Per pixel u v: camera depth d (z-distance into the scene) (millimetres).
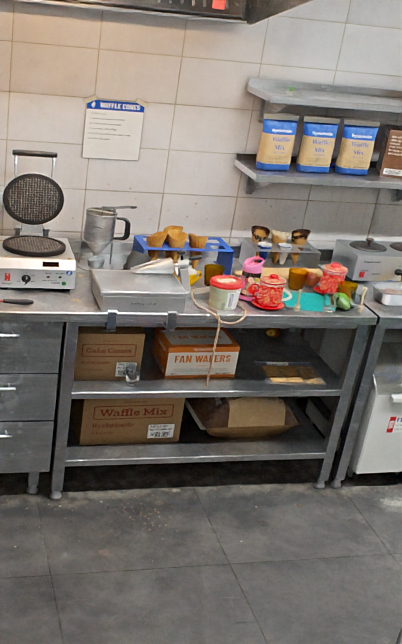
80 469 3688
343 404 3566
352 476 3818
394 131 3567
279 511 3562
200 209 3743
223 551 3278
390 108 3413
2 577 3009
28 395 3221
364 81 3640
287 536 3410
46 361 3172
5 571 3039
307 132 3494
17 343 3112
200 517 3463
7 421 3260
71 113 3431
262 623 2940
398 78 3667
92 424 3475
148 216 3704
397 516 3623
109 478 3649
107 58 3364
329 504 3650
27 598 2926
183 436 3665
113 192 3620
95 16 3283
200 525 3414
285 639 2881
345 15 3493
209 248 3568
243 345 3840
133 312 3126
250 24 3290
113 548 3223
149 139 3550
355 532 3485
